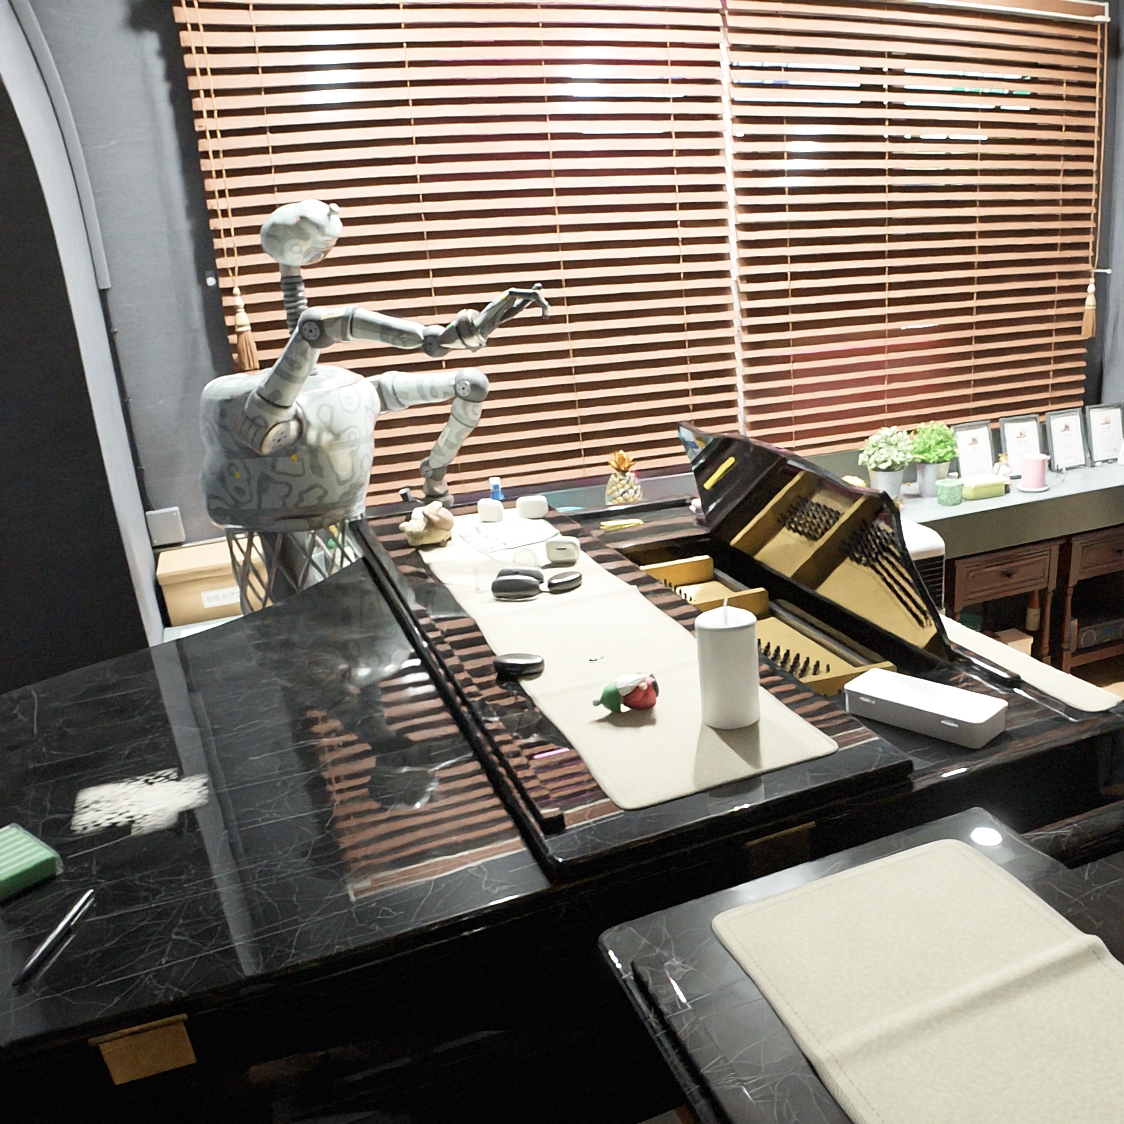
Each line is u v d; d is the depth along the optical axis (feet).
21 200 5.877
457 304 9.025
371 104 8.169
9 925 3.064
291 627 5.468
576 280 9.417
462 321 5.971
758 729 3.986
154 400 8.263
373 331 6.019
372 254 8.581
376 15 7.921
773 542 6.330
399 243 8.617
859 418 11.205
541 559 6.183
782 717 4.077
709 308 10.069
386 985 3.077
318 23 7.731
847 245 10.494
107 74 7.361
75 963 2.896
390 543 6.629
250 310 8.270
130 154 7.585
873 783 3.678
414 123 8.365
